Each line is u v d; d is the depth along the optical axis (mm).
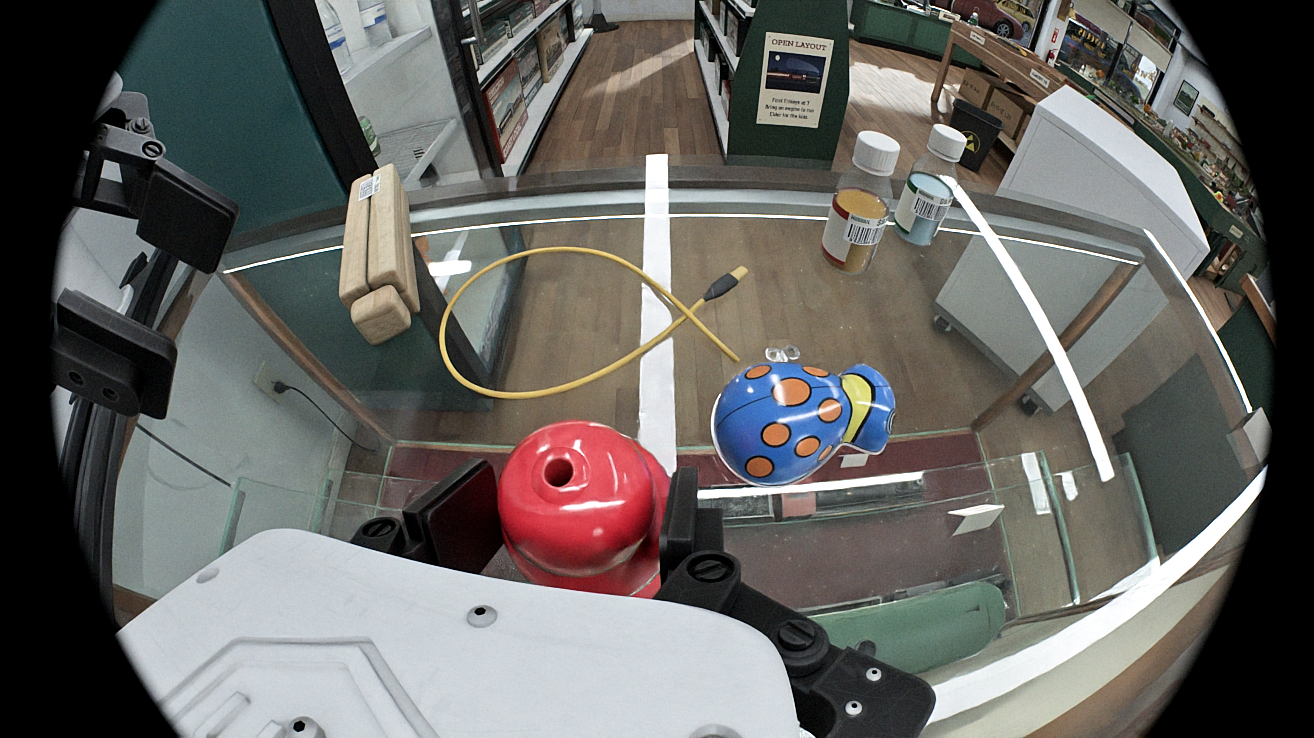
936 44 3797
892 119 2570
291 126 461
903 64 3602
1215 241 1358
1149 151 760
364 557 52
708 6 2630
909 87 3098
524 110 2167
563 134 2336
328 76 429
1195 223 479
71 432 143
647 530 110
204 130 403
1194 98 2506
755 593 74
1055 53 3605
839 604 455
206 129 403
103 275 201
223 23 275
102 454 152
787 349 218
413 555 85
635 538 104
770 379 187
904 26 3700
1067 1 2838
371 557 53
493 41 1660
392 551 79
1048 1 3060
